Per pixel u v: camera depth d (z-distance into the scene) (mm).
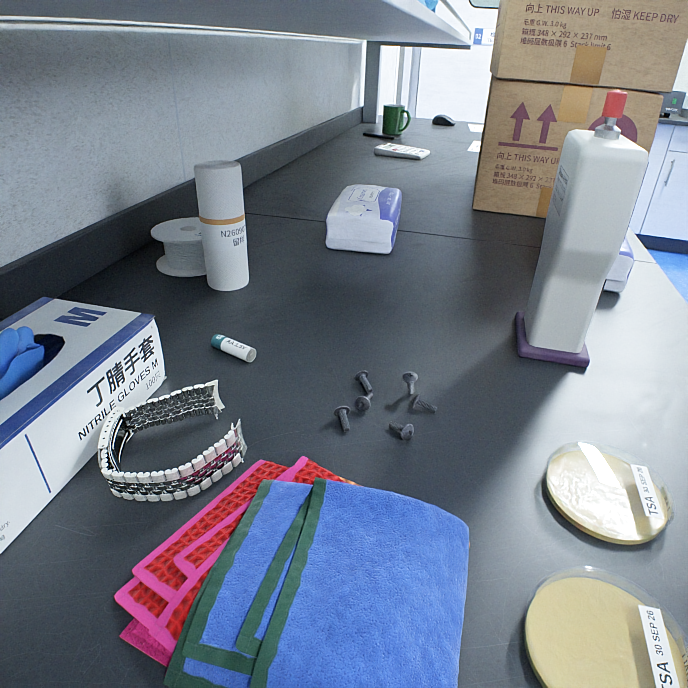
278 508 298
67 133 579
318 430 402
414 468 369
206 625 240
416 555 267
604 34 750
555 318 482
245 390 444
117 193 687
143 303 581
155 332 423
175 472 318
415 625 240
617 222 407
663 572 297
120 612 266
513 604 279
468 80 3398
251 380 457
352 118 1826
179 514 326
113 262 678
